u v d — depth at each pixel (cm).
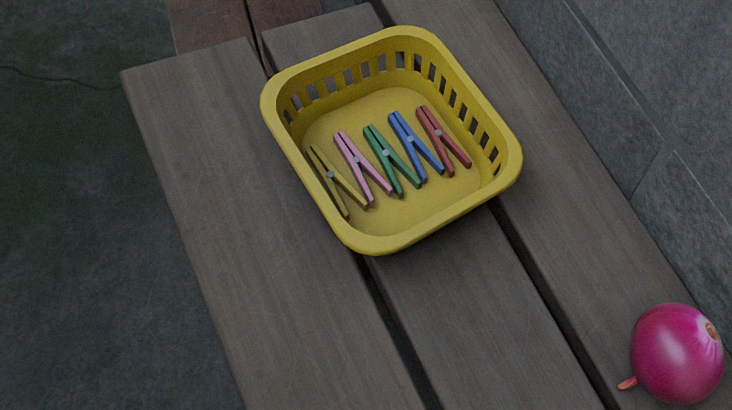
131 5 120.1
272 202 60.5
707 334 55.5
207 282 55.9
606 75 67.0
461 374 56.5
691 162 60.8
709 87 55.3
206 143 62.0
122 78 63.6
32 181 101.2
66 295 94.4
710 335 55.6
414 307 58.5
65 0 117.8
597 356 59.7
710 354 54.7
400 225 61.5
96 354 91.5
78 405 88.1
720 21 51.8
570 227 65.5
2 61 109.7
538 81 73.6
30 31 113.4
